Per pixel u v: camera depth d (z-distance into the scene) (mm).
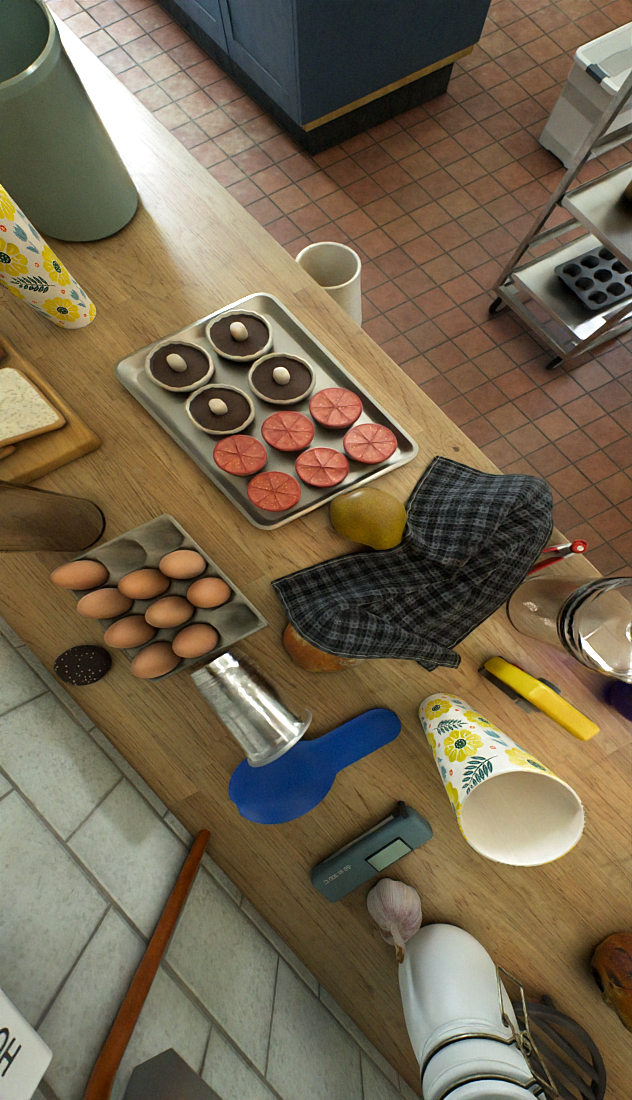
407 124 1356
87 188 324
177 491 359
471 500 311
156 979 238
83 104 286
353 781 342
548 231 992
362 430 333
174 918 260
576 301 1112
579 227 1330
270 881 338
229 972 277
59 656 337
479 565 304
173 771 343
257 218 1336
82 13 1386
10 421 321
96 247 374
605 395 1294
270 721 281
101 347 368
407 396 364
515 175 1343
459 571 317
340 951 334
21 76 249
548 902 336
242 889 337
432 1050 250
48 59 252
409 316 1313
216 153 1351
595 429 1287
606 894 336
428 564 329
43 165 298
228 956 285
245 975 284
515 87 1363
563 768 343
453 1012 264
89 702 347
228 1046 242
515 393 1295
